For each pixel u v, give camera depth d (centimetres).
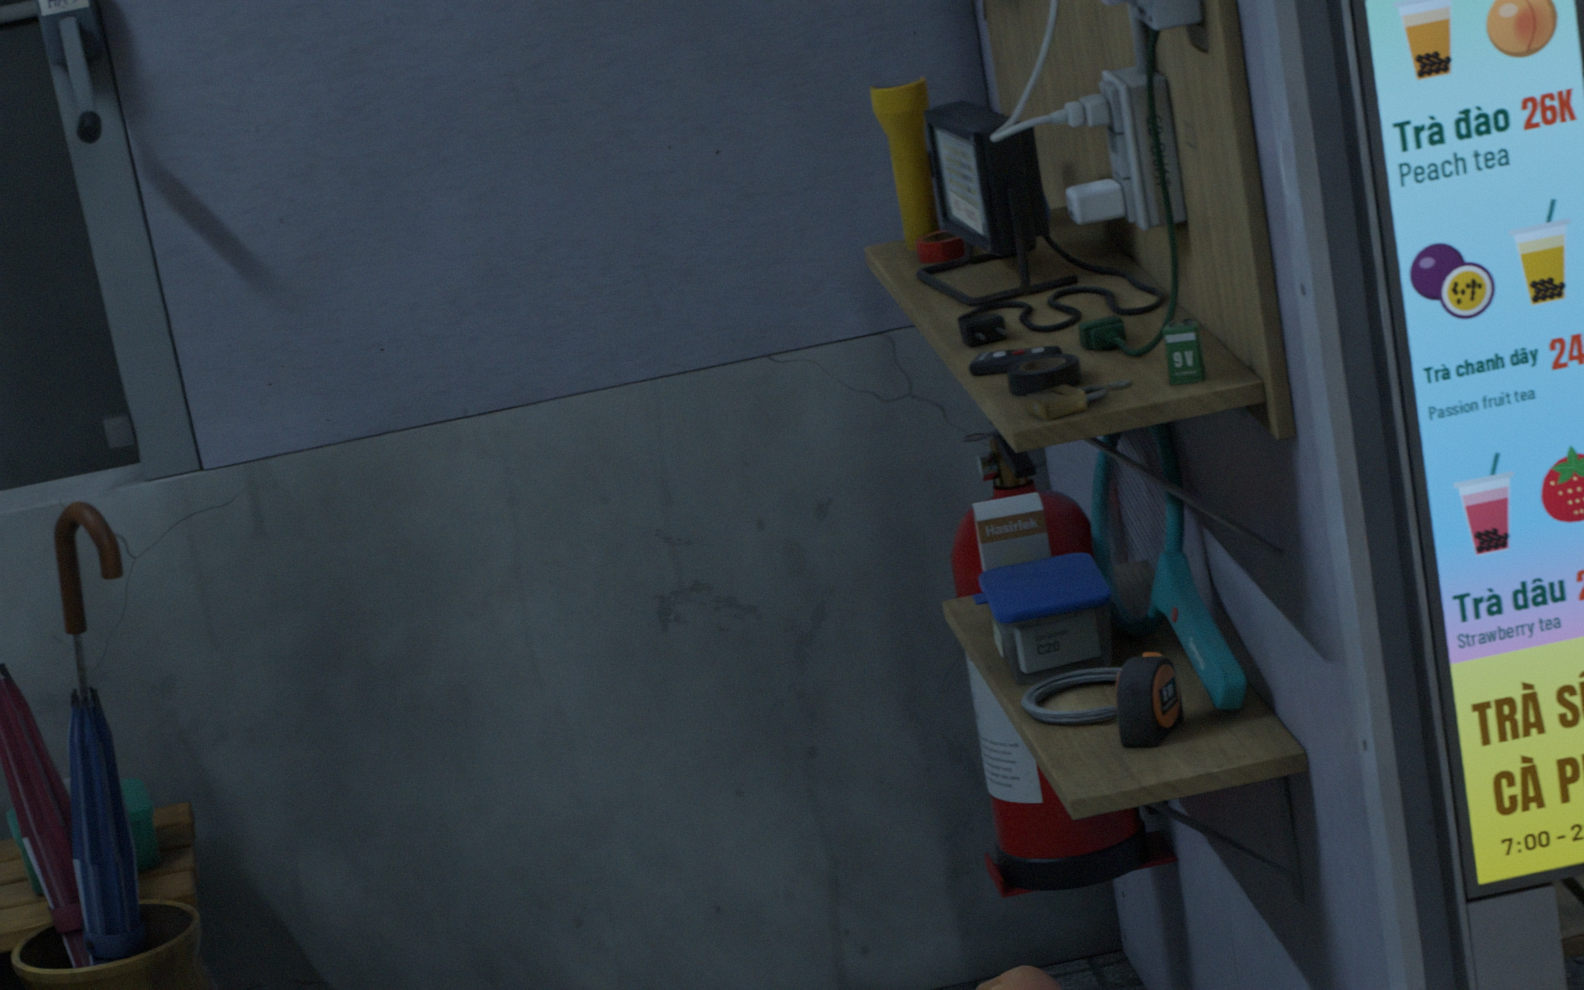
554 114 477.2
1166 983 487.8
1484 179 339.9
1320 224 339.4
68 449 574.2
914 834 507.8
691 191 481.5
